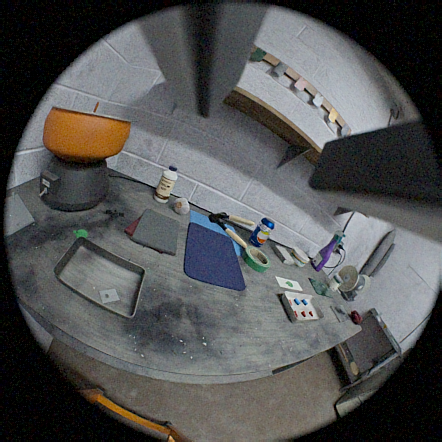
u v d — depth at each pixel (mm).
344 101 505
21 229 101
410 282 755
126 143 529
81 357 338
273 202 763
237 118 560
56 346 262
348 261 1147
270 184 718
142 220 378
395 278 996
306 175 716
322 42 296
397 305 810
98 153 232
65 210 233
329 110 529
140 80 389
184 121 537
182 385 562
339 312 486
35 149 153
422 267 647
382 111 498
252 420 406
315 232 896
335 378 816
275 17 231
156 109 486
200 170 648
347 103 510
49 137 119
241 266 480
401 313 705
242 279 418
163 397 425
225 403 519
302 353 254
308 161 684
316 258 829
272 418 424
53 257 143
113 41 144
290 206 786
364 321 1161
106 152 254
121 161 562
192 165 633
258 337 268
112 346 121
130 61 305
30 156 142
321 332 347
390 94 398
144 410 289
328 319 424
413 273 752
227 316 290
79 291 134
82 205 263
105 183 340
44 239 144
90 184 273
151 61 345
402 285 855
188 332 217
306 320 351
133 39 201
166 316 223
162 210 514
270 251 696
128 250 294
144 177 620
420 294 560
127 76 356
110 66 237
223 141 605
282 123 436
